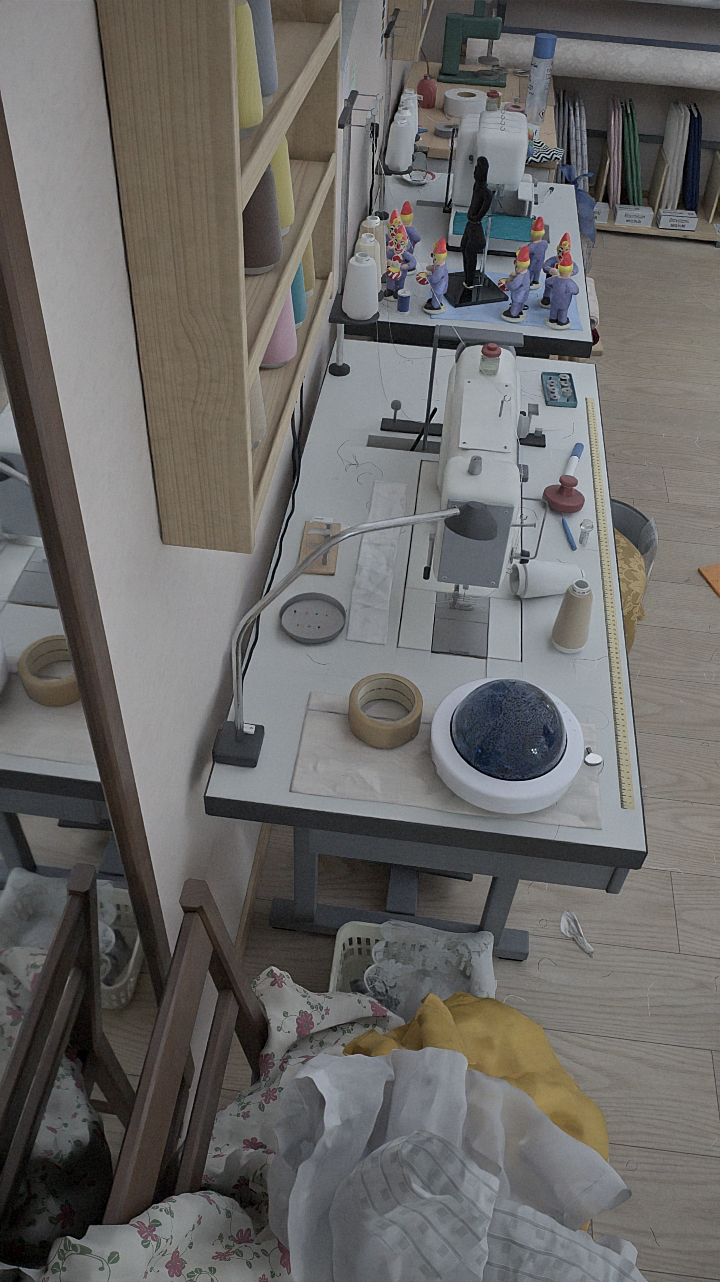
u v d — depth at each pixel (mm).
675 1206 1578
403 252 2121
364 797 1218
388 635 1426
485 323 2129
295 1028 1188
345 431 1803
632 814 1216
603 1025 1795
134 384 833
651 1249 1532
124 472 835
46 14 574
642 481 3035
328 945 1890
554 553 1574
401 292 2116
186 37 649
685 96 4340
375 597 1481
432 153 2830
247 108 804
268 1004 1205
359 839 1265
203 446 888
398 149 2265
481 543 1311
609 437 3206
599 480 1724
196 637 1192
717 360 3612
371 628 1433
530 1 4157
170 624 1057
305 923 1874
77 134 644
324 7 1118
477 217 2095
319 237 1315
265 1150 1043
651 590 2670
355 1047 1125
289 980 1251
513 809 1179
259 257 978
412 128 2321
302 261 1273
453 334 1603
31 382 570
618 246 4323
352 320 1756
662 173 4320
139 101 682
